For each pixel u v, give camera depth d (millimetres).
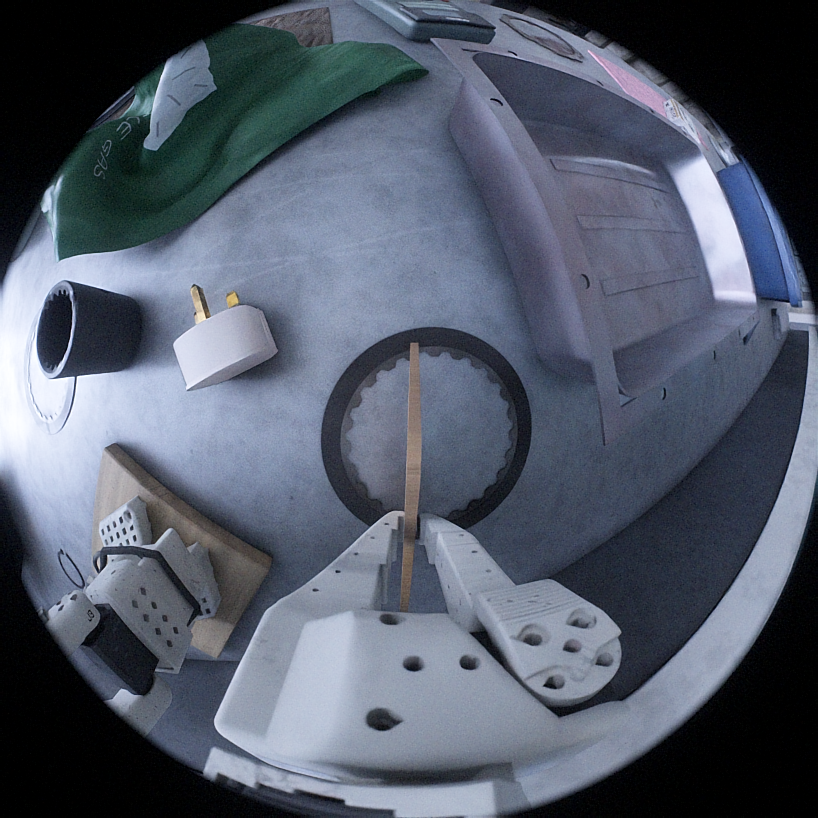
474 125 137
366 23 125
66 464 145
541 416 217
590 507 242
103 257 134
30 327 113
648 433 247
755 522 137
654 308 229
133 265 144
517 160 124
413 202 178
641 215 214
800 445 126
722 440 291
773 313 360
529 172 108
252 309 136
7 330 95
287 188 161
